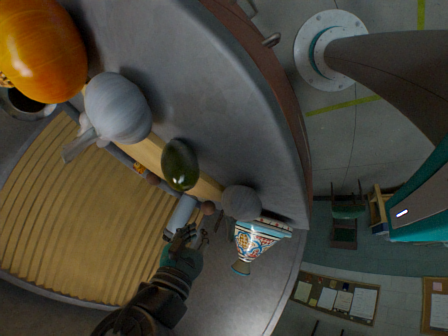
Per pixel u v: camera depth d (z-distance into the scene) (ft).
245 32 0.180
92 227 0.733
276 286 0.698
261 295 0.702
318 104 1.831
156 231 1.410
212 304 0.852
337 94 1.380
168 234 1.211
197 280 1.267
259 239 0.639
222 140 0.256
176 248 0.390
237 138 0.231
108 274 0.664
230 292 0.897
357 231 2.515
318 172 3.672
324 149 2.724
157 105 0.221
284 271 0.770
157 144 0.362
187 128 0.265
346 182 3.191
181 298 0.233
